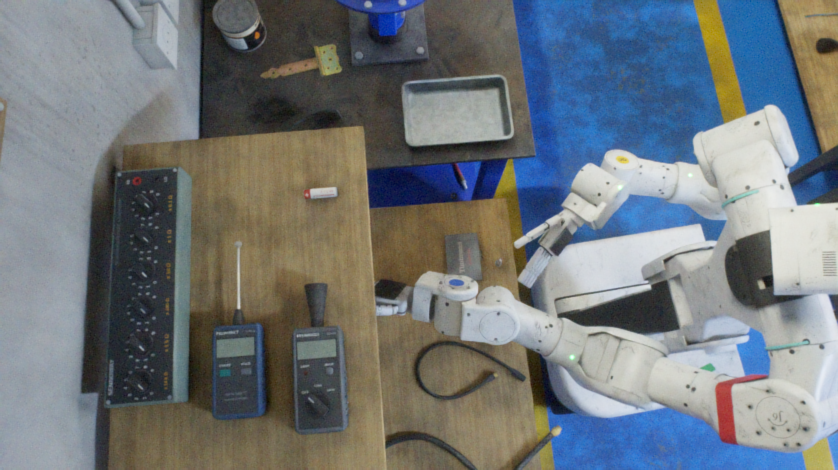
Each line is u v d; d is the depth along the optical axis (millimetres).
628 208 2130
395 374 1241
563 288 1668
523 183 2153
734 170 924
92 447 764
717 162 959
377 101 1299
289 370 784
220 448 758
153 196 790
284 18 1354
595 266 1685
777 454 1908
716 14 2348
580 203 1183
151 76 1053
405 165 1259
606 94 2251
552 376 1705
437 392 1232
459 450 1202
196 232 834
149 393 727
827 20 2091
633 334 1047
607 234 2104
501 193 2142
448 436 1209
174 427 764
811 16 2094
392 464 1194
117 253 774
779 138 904
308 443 760
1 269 619
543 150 2188
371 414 770
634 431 1927
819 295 838
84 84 819
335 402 742
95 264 812
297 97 1300
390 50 1319
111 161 881
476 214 1335
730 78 2272
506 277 1297
